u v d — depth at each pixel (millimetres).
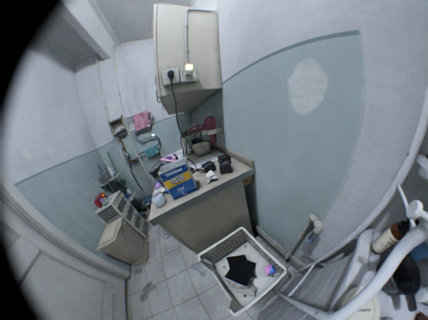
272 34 165
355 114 158
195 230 477
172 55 230
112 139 668
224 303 467
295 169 379
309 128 272
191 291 508
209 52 330
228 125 629
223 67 410
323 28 81
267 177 537
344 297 76
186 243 458
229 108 541
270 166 484
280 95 288
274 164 458
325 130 238
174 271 634
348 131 190
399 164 108
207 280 631
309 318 98
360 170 198
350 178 228
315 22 79
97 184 459
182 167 362
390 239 94
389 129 108
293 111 285
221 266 585
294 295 305
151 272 534
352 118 168
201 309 386
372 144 153
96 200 362
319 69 162
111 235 349
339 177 255
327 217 334
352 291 78
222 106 591
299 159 348
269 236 817
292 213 492
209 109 775
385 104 94
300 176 373
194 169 615
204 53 319
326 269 274
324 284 191
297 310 166
